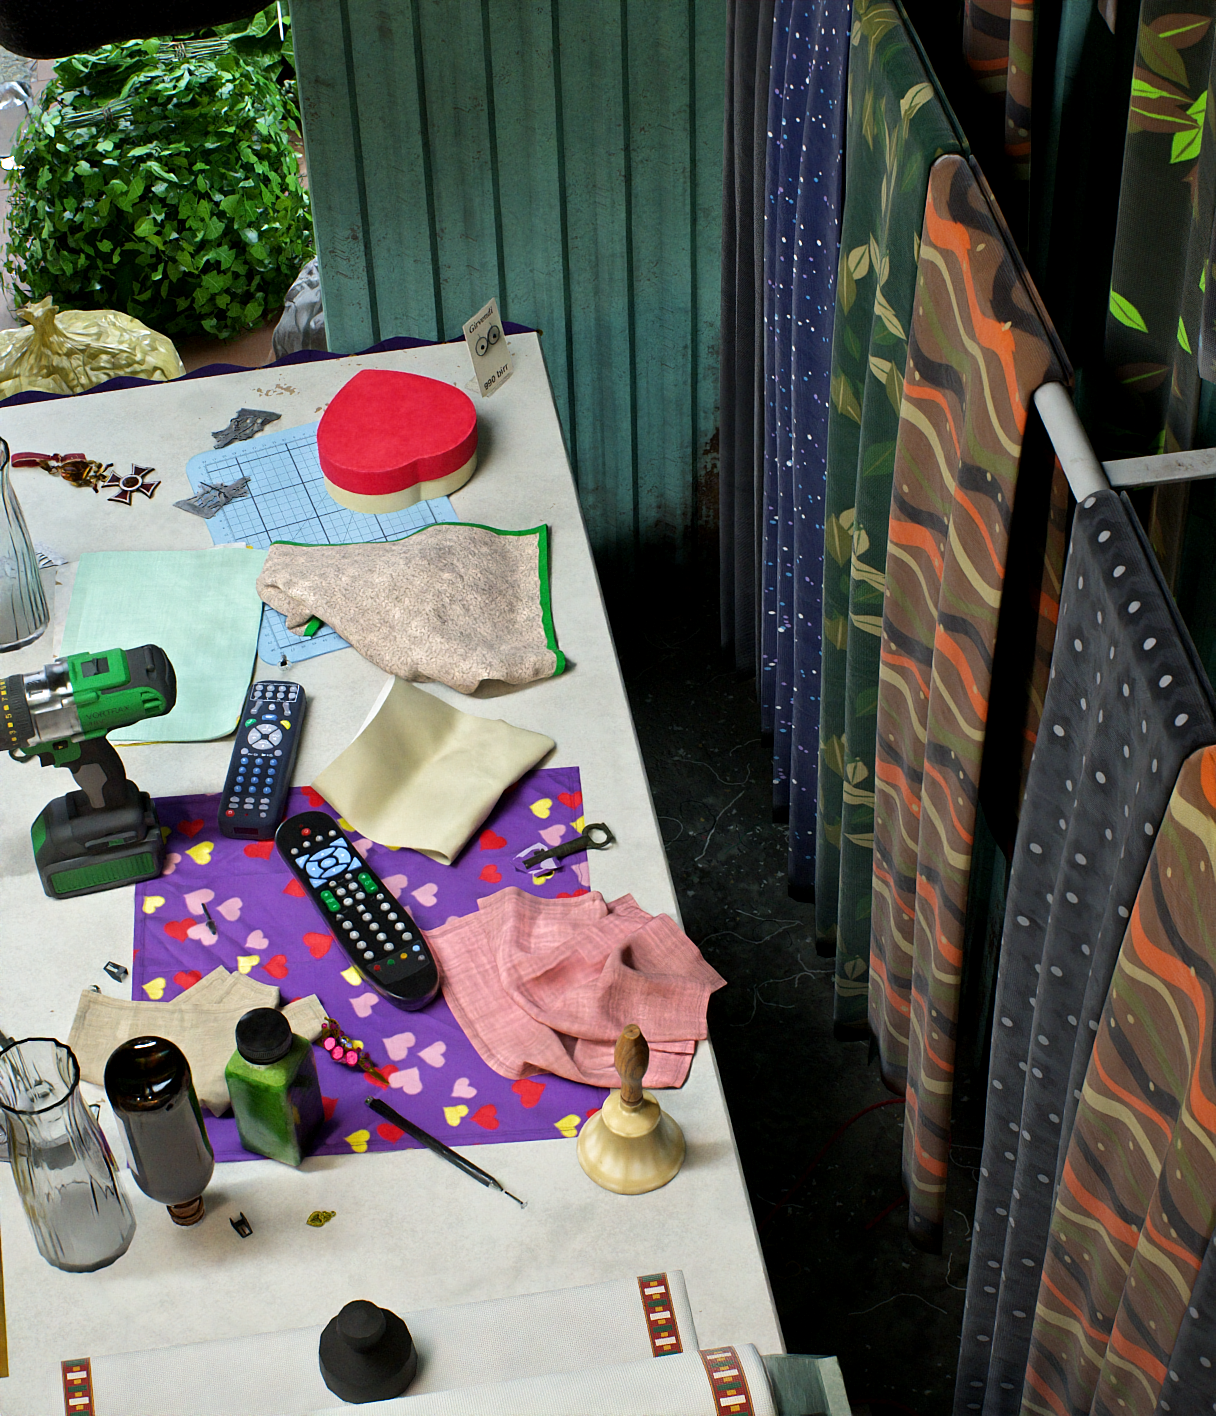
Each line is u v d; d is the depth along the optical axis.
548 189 3.082
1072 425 1.633
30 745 2.144
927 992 2.164
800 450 2.341
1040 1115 1.823
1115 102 2.114
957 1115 3.065
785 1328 2.886
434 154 3.031
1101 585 1.561
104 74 3.873
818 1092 3.091
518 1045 2.154
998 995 1.867
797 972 3.206
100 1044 2.157
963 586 1.838
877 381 1.997
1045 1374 1.905
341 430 2.565
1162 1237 1.543
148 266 3.901
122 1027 2.173
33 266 3.924
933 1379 2.838
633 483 3.436
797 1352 2.865
